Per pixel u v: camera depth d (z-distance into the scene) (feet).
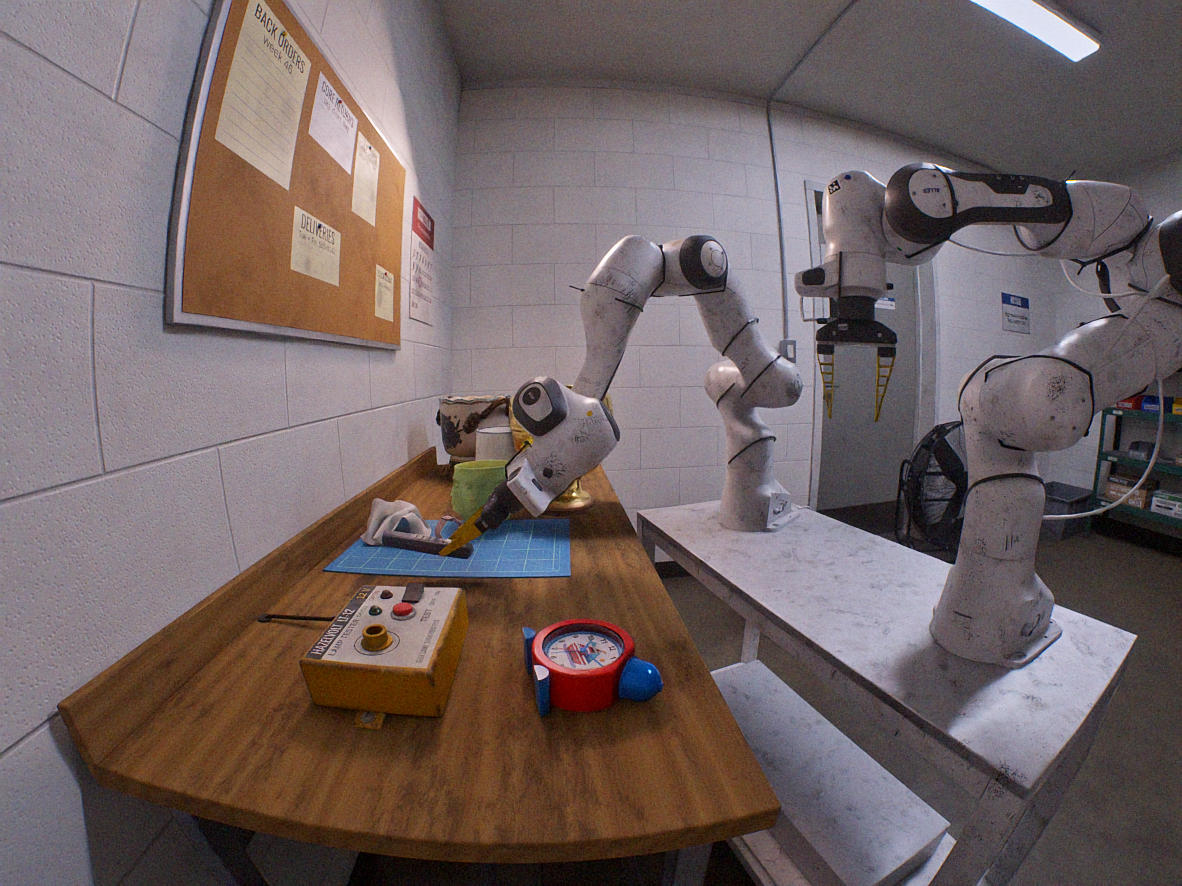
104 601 0.894
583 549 2.763
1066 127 4.960
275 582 1.873
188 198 1.234
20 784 0.479
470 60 5.652
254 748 0.928
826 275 1.744
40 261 0.687
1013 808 0.738
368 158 3.013
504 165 6.528
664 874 1.083
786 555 2.719
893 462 8.489
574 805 0.920
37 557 0.683
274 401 2.128
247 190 1.615
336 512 2.683
